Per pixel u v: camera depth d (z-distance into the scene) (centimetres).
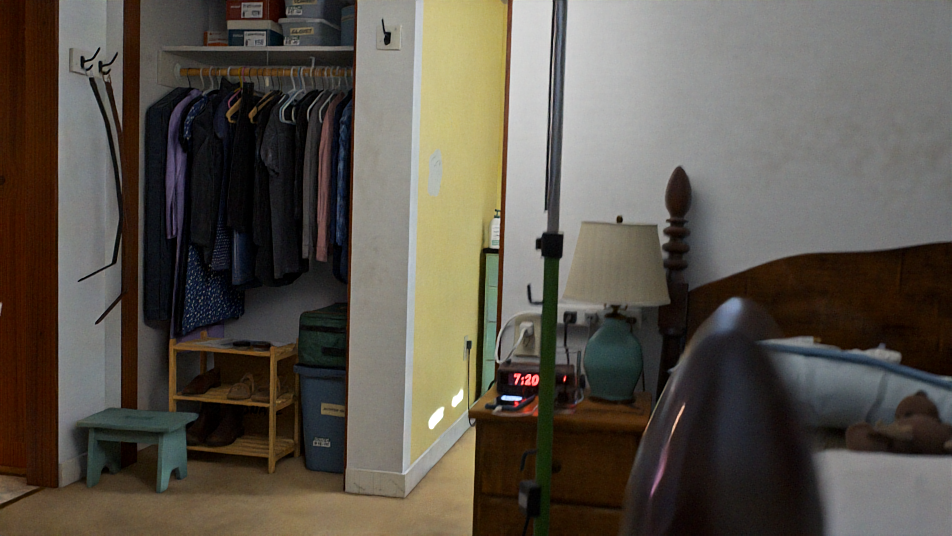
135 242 362.2
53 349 329.8
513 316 242.1
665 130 233.2
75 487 335.9
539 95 239.0
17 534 288.2
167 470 337.2
